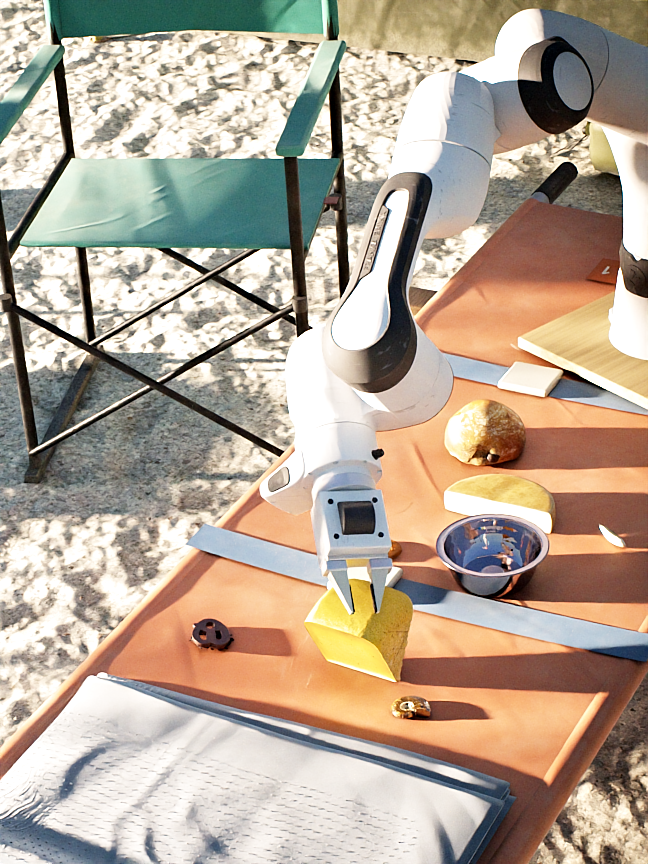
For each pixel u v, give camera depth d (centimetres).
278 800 208.1
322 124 488.7
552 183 324.5
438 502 253.7
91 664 232.8
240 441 372.2
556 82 229.1
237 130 491.3
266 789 209.6
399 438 266.8
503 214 437.5
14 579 343.7
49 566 345.7
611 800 281.7
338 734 216.1
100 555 346.7
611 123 251.1
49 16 367.2
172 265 434.8
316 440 220.4
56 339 413.0
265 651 232.3
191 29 366.1
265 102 504.0
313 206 347.1
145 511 356.5
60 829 208.1
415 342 213.6
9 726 311.0
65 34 369.8
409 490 256.7
